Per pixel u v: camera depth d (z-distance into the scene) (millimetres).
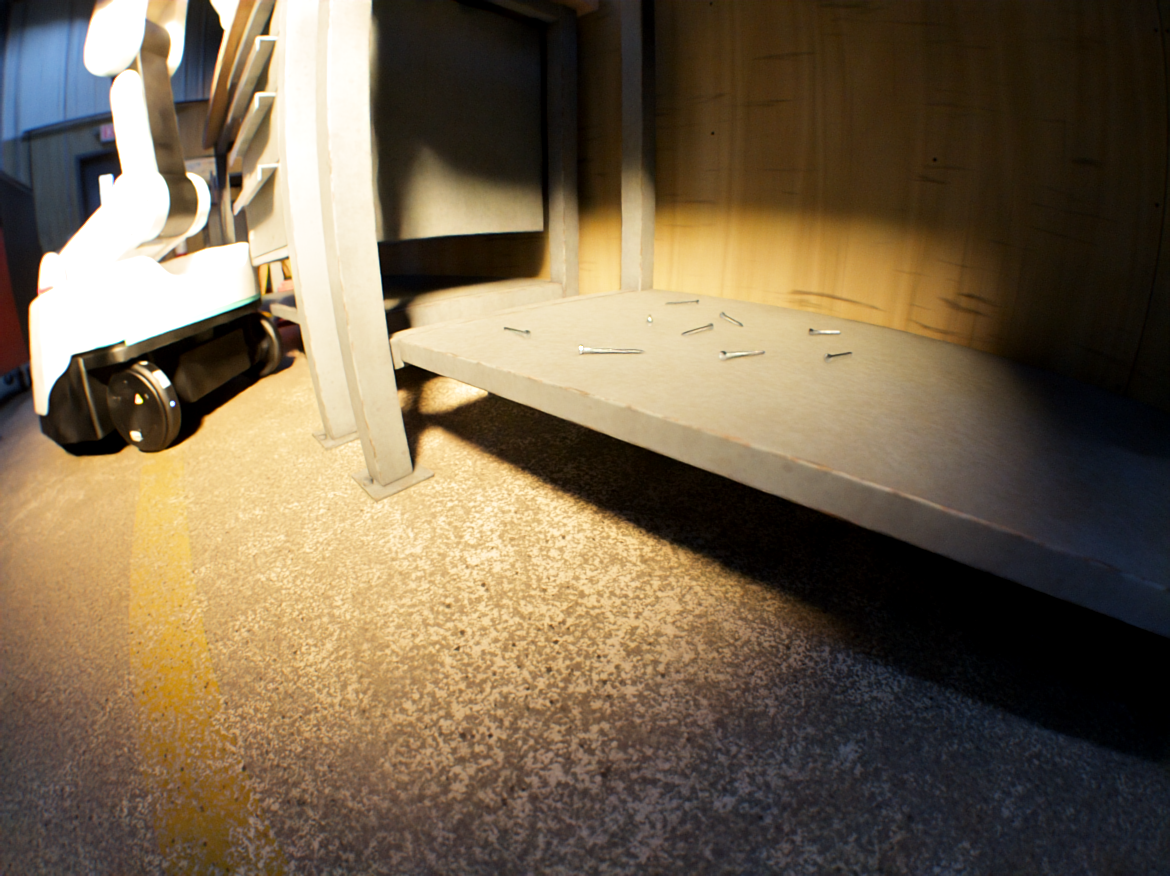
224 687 247
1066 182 351
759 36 568
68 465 545
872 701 254
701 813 200
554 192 890
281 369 1087
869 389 323
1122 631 226
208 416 775
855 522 206
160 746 182
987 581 341
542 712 271
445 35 588
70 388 490
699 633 335
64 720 158
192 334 648
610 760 237
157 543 389
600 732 257
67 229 2352
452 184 728
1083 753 150
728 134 692
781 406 286
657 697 281
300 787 193
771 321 575
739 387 320
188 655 264
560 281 971
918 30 399
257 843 149
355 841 170
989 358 463
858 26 457
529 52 730
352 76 332
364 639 318
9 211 966
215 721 218
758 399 298
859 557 403
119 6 304
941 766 192
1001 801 152
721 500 512
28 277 1269
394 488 526
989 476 192
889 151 526
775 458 228
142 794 144
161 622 287
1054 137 336
